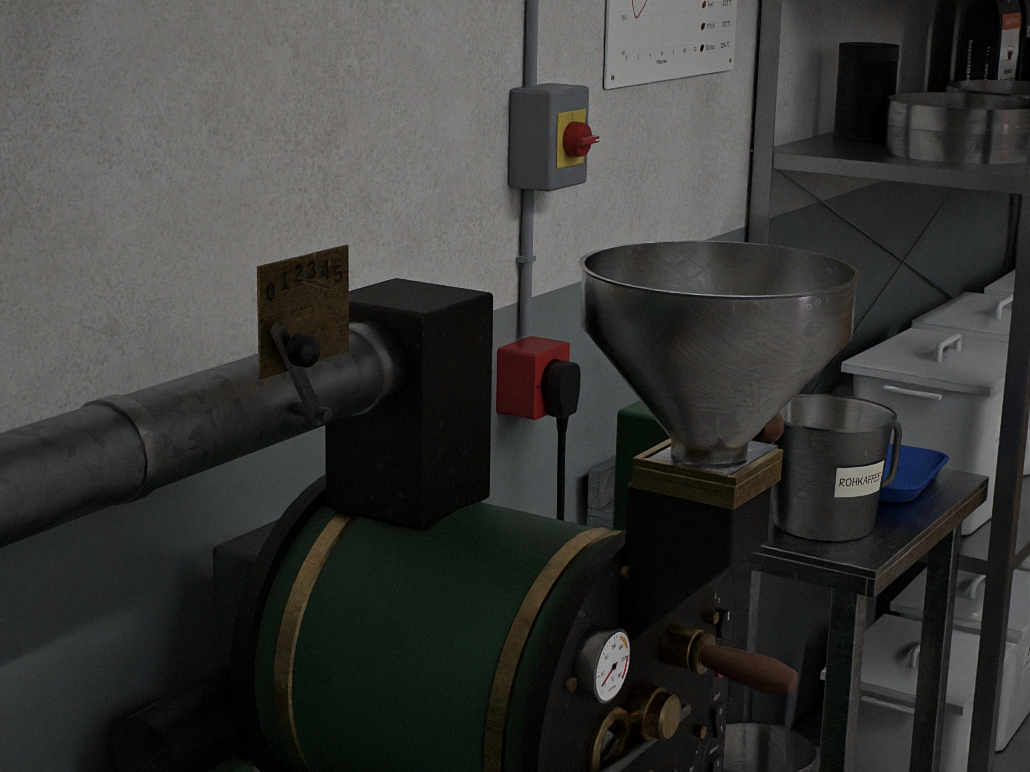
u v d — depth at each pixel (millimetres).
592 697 1544
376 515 1709
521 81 2311
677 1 2636
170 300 1801
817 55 3145
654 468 1544
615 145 2557
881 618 3406
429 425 1662
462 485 1729
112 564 1789
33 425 1315
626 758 1626
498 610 1596
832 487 2463
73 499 1305
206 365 1865
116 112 1695
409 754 1625
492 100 2258
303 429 1545
